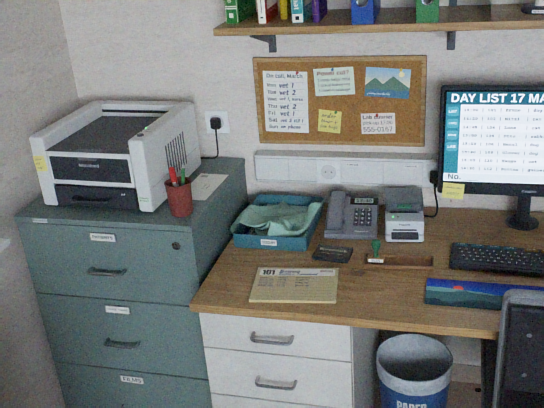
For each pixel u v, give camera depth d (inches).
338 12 77.77
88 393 89.54
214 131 90.94
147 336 82.30
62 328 85.43
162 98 91.24
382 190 88.92
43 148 77.12
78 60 91.96
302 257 77.81
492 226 81.42
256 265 76.89
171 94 90.63
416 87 81.15
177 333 80.83
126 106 86.69
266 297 70.05
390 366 91.35
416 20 68.36
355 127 85.35
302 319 67.72
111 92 92.83
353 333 70.14
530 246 76.39
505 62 77.91
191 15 85.06
